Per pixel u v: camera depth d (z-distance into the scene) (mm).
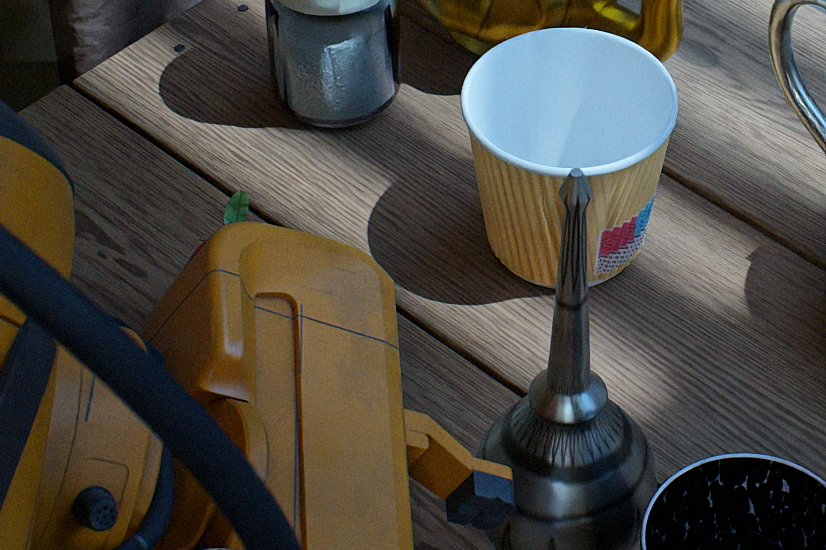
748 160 1052
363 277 772
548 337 965
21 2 1111
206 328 713
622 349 961
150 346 702
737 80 1094
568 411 787
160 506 658
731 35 1119
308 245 761
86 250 991
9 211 554
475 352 956
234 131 1052
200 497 691
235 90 1073
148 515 655
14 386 535
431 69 1091
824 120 1002
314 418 721
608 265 979
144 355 303
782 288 992
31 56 1132
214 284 722
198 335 717
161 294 973
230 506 314
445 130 1059
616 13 1066
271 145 1046
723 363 958
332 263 766
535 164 925
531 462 796
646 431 928
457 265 994
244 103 1067
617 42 988
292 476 705
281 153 1042
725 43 1114
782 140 1063
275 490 698
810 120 1001
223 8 1118
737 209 1028
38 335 553
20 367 540
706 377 952
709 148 1057
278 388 724
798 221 1023
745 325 975
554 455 793
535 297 982
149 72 1080
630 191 951
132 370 301
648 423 931
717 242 1012
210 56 1091
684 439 926
